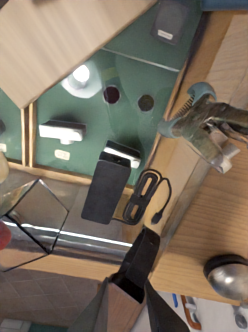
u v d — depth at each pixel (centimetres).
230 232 29.8
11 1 15.9
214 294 38.3
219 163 9.0
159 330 12.7
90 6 15.9
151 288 17.0
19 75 18.5
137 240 22.9
